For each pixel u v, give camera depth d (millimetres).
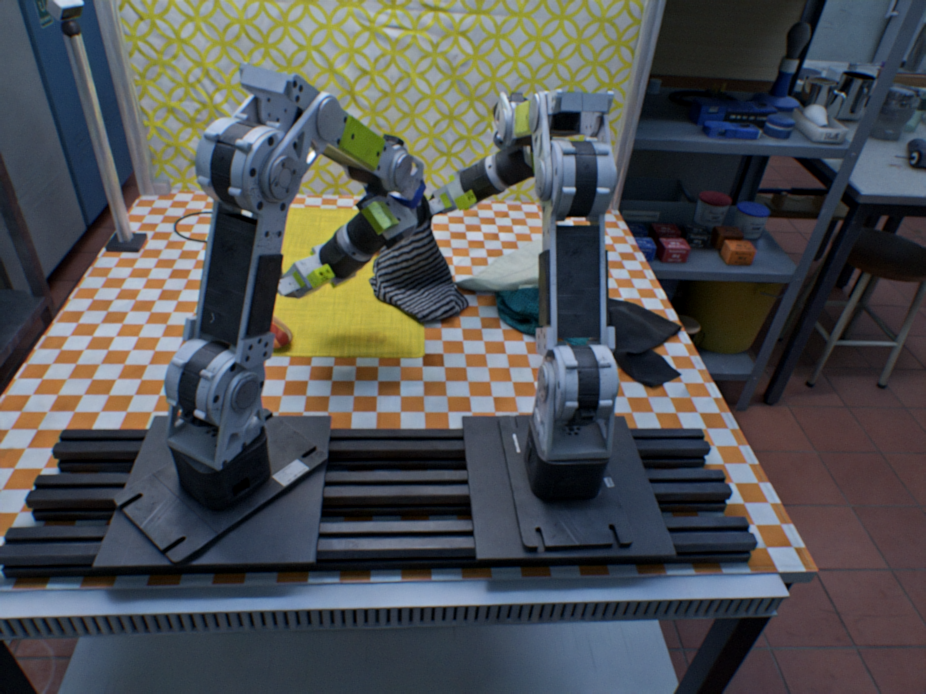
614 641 1239
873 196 1685
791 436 2051
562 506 795
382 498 812
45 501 773
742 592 789
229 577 755
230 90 1370
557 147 726
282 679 1143
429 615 761
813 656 1493
